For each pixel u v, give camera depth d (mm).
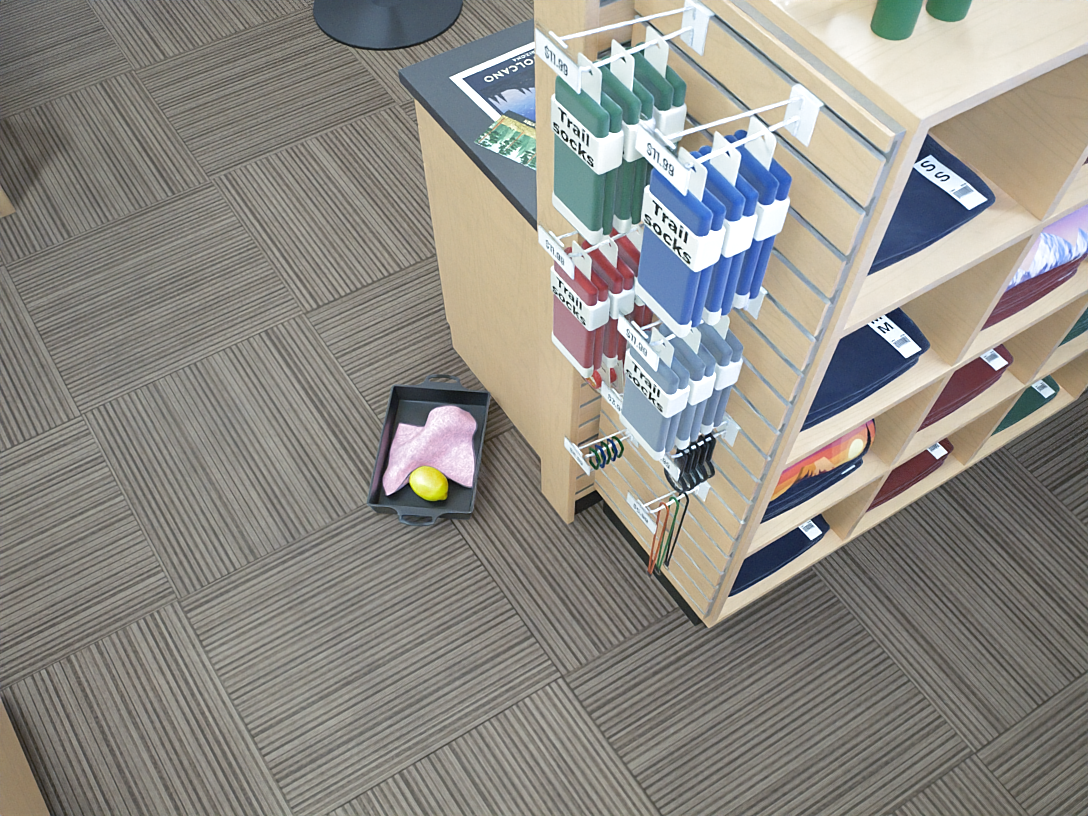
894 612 2276
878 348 1571
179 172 2979
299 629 2251
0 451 2483
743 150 1036
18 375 2602
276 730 2134
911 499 2291
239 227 2866
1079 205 1348
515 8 3377
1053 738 2127
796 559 2214
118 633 2242
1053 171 1261
